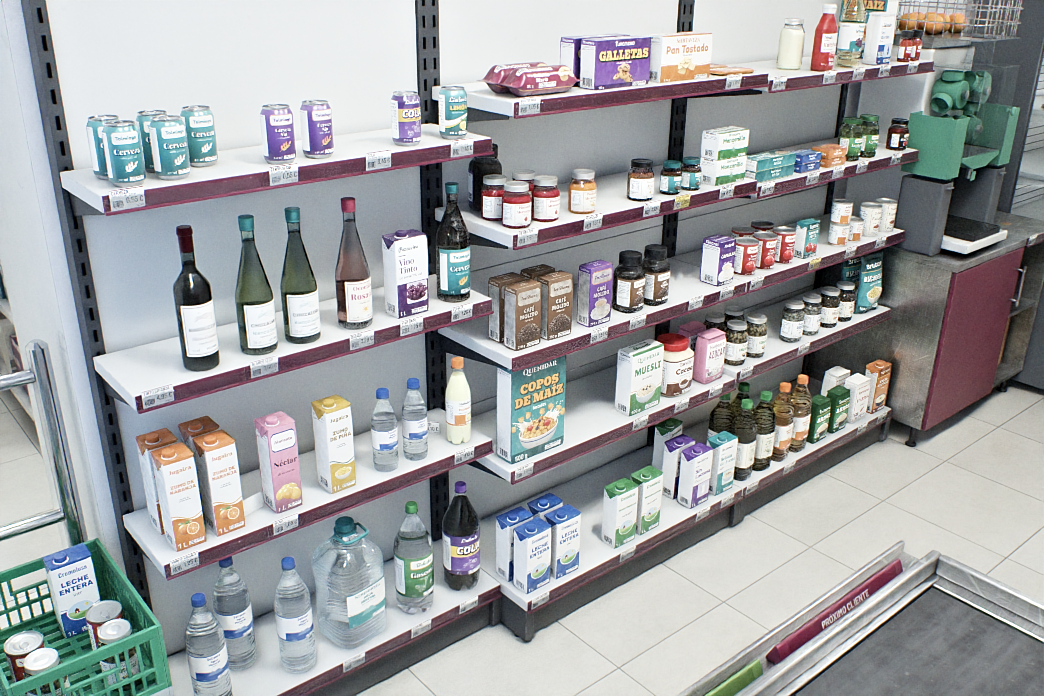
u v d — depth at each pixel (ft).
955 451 12.227
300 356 6.767
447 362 8.837
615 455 10.953
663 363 9.526
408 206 8.001
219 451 6.686
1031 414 13.222
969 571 5.016
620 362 9.124
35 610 9.118
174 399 6.240
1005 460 12.020
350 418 7.340
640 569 9.715
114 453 6.962
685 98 9.752
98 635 6.317
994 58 13.028
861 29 9.708
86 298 6.475
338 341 6.937
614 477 10.604
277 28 6.776
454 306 7.615
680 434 10.528
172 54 6.362
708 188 8.897
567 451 8.661
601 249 9.702
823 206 12.135
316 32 6.977
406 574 8.200
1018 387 14.038
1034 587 9.614
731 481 10.371
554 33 8.420
